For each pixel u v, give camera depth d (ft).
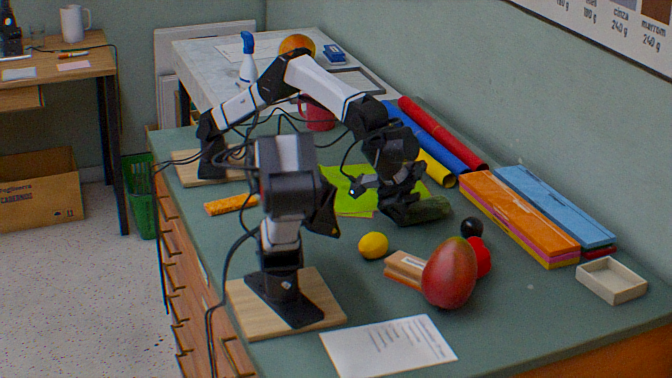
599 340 5.293
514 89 7.434
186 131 7.488
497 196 6.634
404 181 6.044
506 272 5.885
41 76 9.991
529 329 5.284
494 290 5.660
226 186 6.604
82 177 12.626
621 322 5.443
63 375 8.461
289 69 6.012
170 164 6.843
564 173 6.958
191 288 6.560
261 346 4.810
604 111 6.416
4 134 11.670
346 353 4.848
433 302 5.257
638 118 6.097
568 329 5.322
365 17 10.003
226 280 5.394
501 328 5.266
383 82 9.548
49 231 11.190
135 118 12.875
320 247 5.927
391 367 4.780
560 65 6.816
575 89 6.689
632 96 6.122
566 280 5.861
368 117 5.797
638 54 5.945
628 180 6.278
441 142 7.674
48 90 11.889
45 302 9.637
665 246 6.015
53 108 12.027
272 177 4.301
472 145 7.836
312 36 10.912
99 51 11.062
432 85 8.738
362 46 10.181
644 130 6.058
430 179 7.109
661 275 6.088
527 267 5.973
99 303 9.845
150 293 10.236
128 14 12.248
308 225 5.360
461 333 5.175
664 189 5.954
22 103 9.967
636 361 5.669
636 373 5.721
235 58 9.839
